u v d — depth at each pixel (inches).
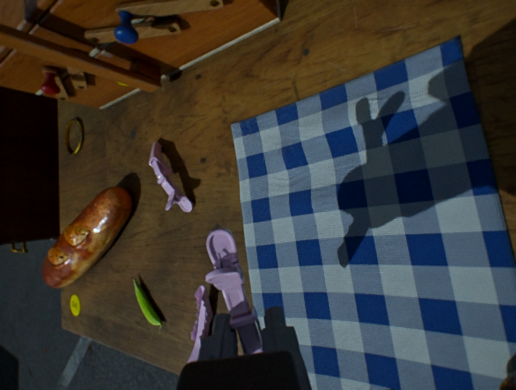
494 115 7.19
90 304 18.40
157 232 14.70
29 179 24.44
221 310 12.12
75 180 20.03
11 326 112.00
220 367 3.05
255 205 11.19
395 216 8.38
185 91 13.77
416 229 8.07
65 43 11.12
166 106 14.56
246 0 9.56
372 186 8.74
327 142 9.51
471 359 7.30
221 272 5.05
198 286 12.93
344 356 9.12
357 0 9.21
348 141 9.18
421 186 8.02
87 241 15.47
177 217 13.86
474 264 7.30
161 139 14.72
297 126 10.15
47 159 25.67
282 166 10.48
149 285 14.97
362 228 8.90
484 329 7.15
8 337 113.62
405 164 8.25
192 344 13.05
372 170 8.77
